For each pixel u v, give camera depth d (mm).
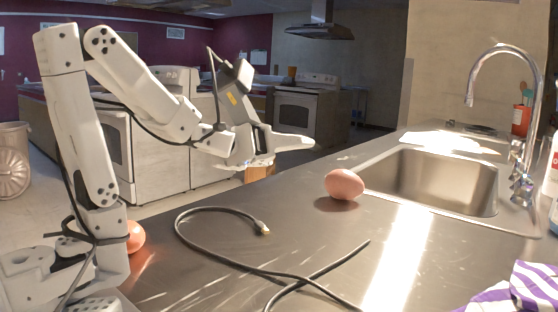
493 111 2481
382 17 6682
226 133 336
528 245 448
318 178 744
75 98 204
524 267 378
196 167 3022
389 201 626
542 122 5088
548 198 669
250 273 377
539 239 466
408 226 520
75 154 217
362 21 6982
